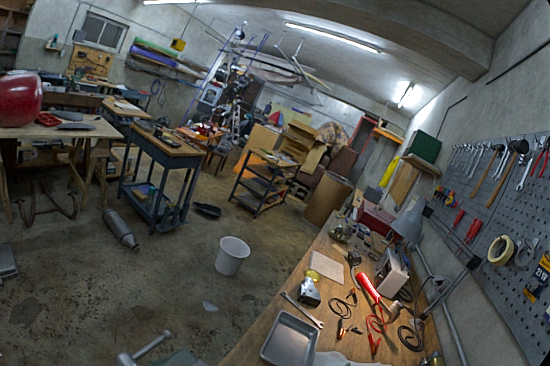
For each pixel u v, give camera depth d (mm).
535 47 443
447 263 849
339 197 3581
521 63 595
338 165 4559
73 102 1605
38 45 1995
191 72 5004
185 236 2127
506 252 403
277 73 5230
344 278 921
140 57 3596
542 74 411
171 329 1163
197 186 3289
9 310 577
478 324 419
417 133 1872
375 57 2831
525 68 557
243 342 464
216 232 2435
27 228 1113
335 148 4465
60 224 1377
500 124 788
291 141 3919
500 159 705
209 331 1276
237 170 4654
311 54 4170
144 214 1897
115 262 1413
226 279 1831
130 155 3187
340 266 992
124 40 3341
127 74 3829
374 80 3816
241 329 1396
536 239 329
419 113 3843
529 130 511
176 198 2708
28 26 1662
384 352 545
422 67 2267
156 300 1314
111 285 1220
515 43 649
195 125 4334
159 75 4401
